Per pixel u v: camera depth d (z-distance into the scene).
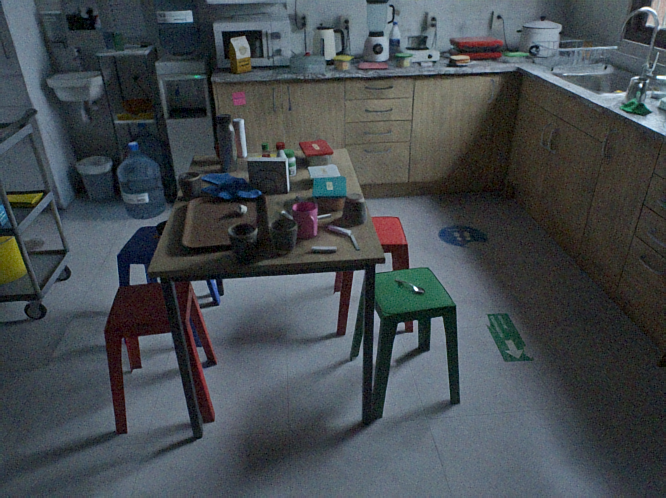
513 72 3.288
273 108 3.262
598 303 2.588
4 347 2.372
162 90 3.354
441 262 2.951
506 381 2.133
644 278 2.241
